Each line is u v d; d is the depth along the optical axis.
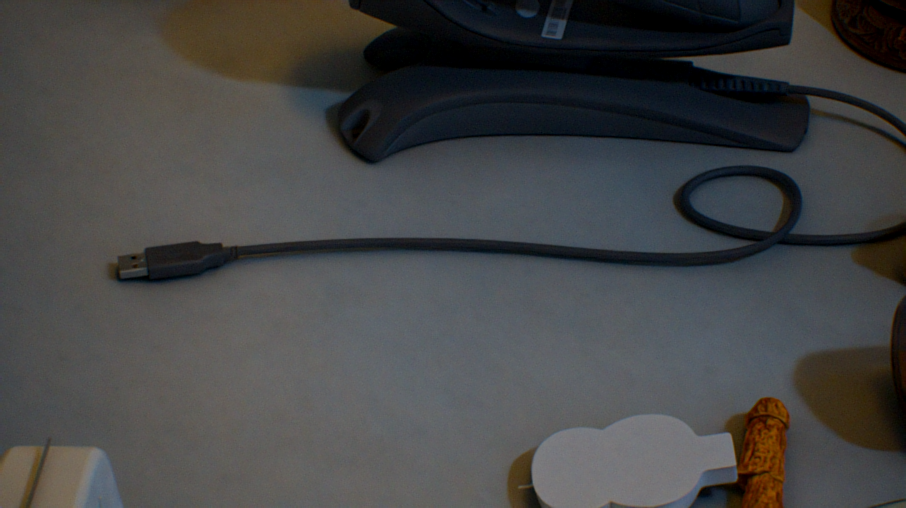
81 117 1.198
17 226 1.117
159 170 1.161
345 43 1.242
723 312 1.061
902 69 1.200
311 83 1.215
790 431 0.999
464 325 1.061
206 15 1.269
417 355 1.046
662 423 0.979
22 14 1.272
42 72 1.228
